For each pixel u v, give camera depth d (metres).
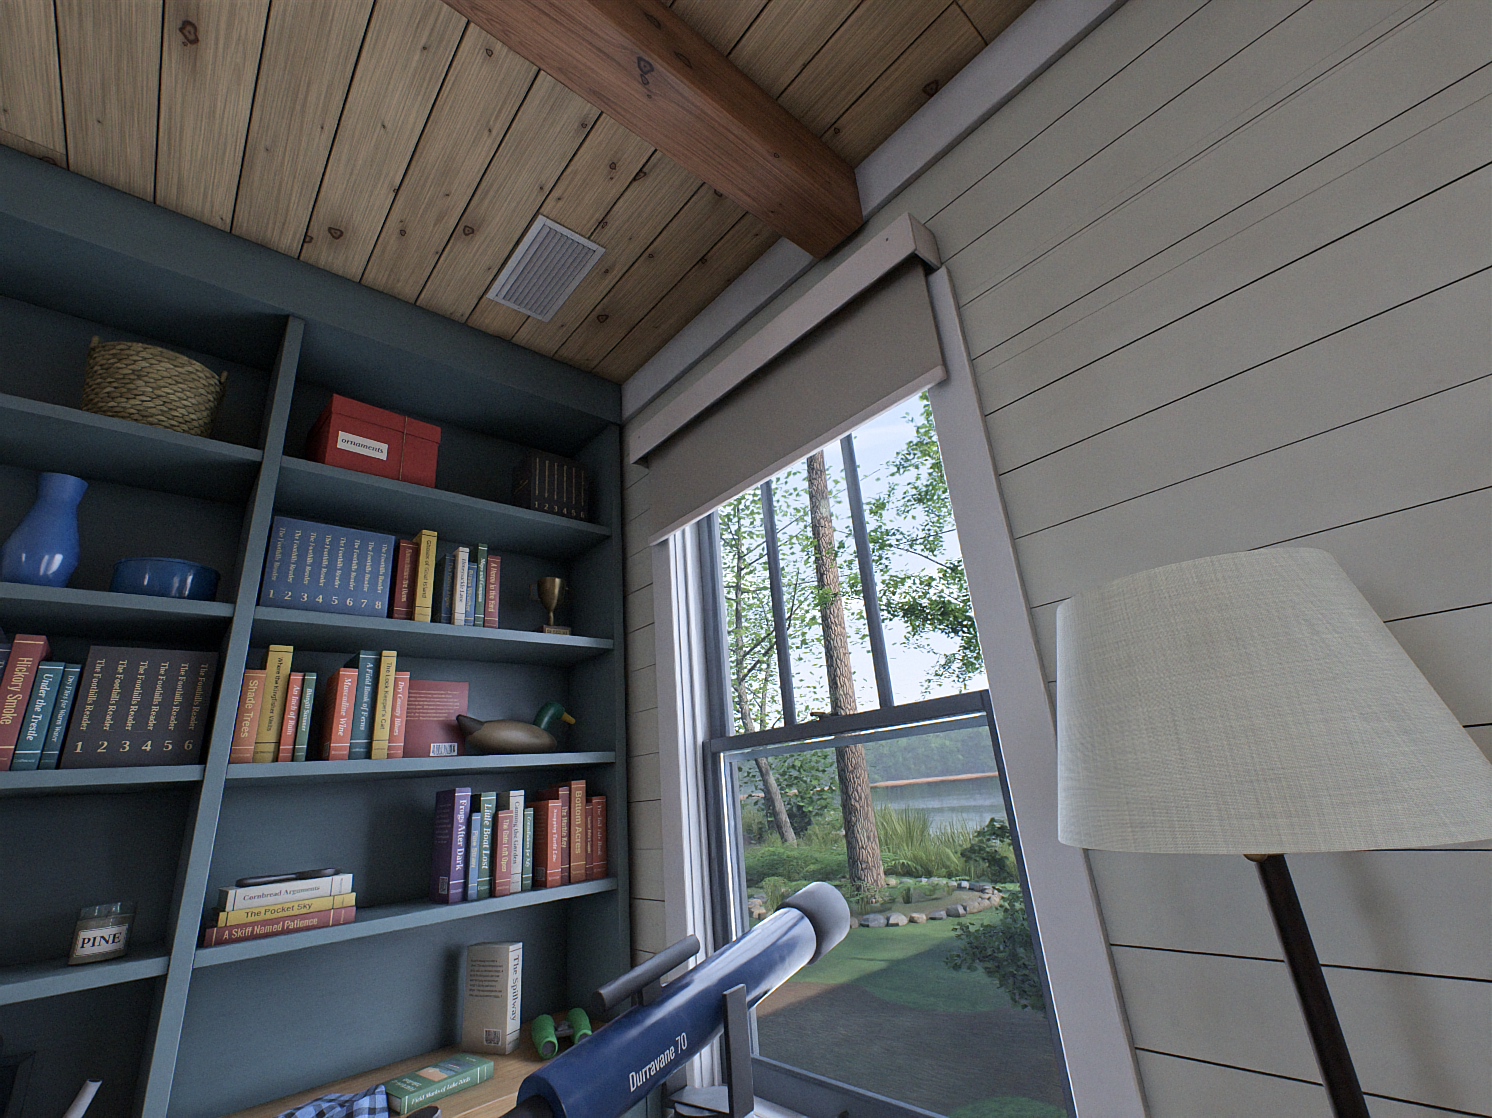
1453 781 0.456
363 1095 1.315
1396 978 0.696
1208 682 0.522
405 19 1.160
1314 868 0.757
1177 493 0.926
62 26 1.126
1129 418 0.992
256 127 1.315
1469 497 0.713
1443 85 0.784
